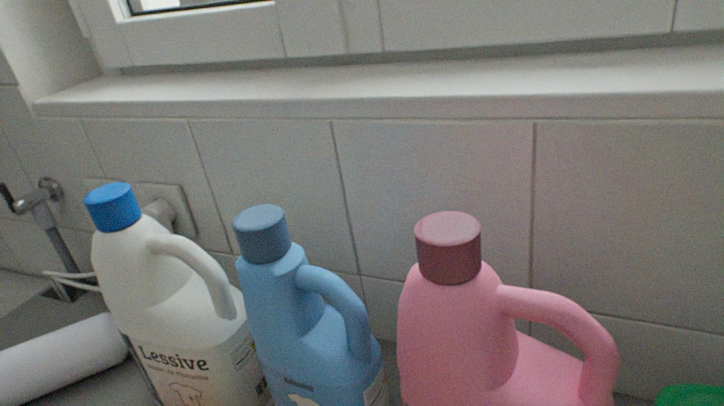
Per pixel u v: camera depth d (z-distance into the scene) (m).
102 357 0.656
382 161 0.511
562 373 0.369
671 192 0.406
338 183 0.551
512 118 0.436
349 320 0.411
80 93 0.724
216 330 0.494
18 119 0.756
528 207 0.467
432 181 0.497
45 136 0.749
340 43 0.576
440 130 0.465
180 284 0.522
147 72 0.777
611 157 0.412
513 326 0.363
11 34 0.701
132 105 0.638
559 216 0.459
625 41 0.482
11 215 0.929
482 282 0.338
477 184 0.478
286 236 0.416
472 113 0.448
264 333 0.441
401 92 0.481
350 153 0.523
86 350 0.647
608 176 0.421
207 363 0.502
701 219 0.407
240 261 0.429
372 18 0.556
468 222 0.334
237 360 0.514
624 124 0.395
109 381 0.669
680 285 0.443
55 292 0.908
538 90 0.422
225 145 0.597
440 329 0.338
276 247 0.408
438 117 0.465
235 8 0.629
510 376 0.358
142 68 0.778
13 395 0.626
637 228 0.433
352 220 0.571
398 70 0.552
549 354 0.382
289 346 0.435
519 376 0.360
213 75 0.687
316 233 0.607
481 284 0.336
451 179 0.487
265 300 0.421
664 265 0.440
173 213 0.692
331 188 0.559
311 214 0.594
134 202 0.493
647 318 0.474
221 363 0.504
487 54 0.542
